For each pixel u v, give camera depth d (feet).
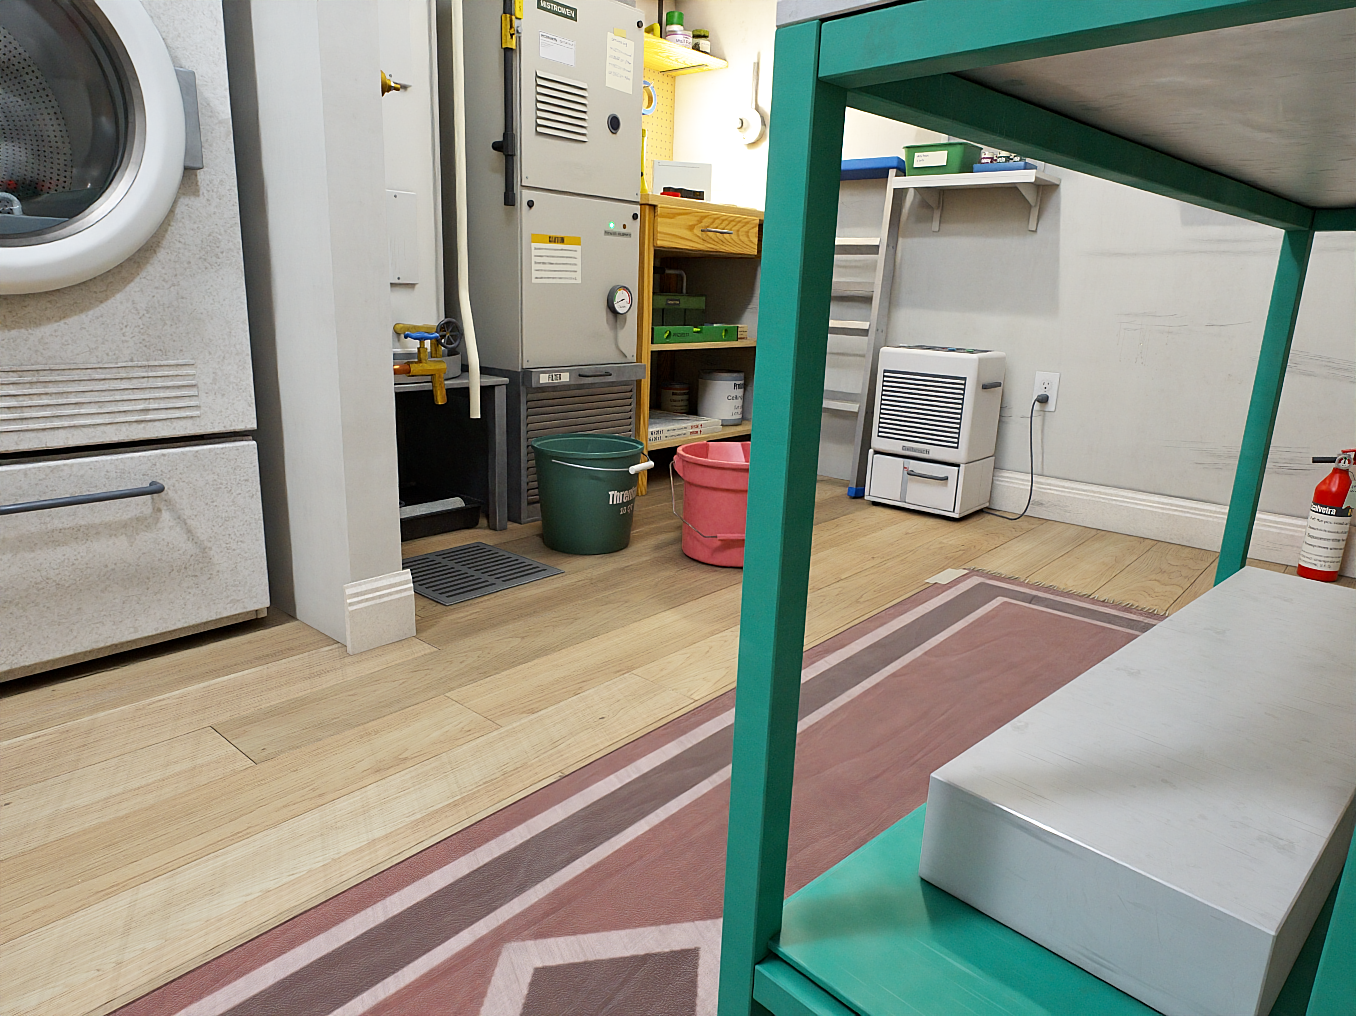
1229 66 1.876
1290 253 4.482
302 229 4.646
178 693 4.456
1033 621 5.853
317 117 4.370
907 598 6.208
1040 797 2.290
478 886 3.093
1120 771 2.432
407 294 6.603
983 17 1.434
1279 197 3.959
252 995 2.591
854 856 2.623
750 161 10.315
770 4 9.807
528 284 7.309
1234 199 3.530
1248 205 3.669
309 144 4.461
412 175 6.468
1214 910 1.903
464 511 7.517
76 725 4.109
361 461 4.848
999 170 8.001
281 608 5.601
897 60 1.554
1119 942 2.068
